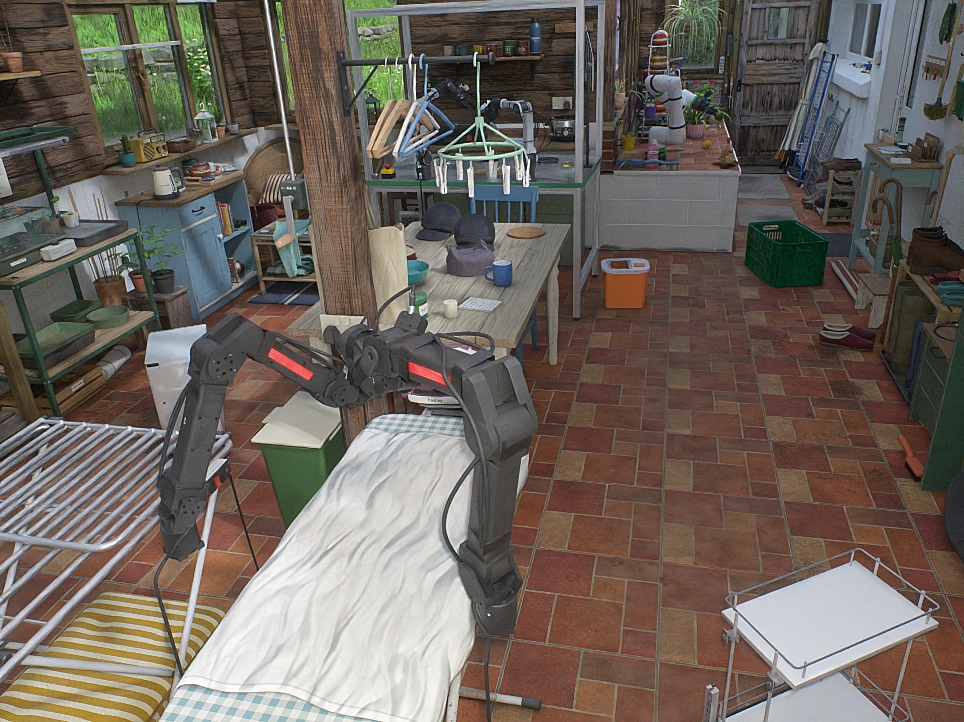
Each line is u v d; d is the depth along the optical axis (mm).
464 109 5808
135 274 4465
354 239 2125
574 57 5434
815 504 2916
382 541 1388
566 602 2501
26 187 4060
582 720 2088
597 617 2434
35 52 4095
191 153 5186
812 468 3137
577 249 4506
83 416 3848
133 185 4869
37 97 4096
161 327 4400
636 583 2567
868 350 4116
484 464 976
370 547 1374
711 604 2463
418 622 1200
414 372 1093
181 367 3312
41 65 4110
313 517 1456
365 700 1069
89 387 4026
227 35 5891
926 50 4738
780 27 11634
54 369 3661
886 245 4966
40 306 4197
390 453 1662
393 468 1607
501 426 986
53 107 4206
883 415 3498
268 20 1902
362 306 2211
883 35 5757
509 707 2138
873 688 2140
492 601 1137
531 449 3369
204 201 4920
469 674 2250
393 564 1329
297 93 1974
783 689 2151
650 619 2416
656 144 5968
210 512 1779
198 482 1345
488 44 5567
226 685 1103
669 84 5625
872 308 4352
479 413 975
